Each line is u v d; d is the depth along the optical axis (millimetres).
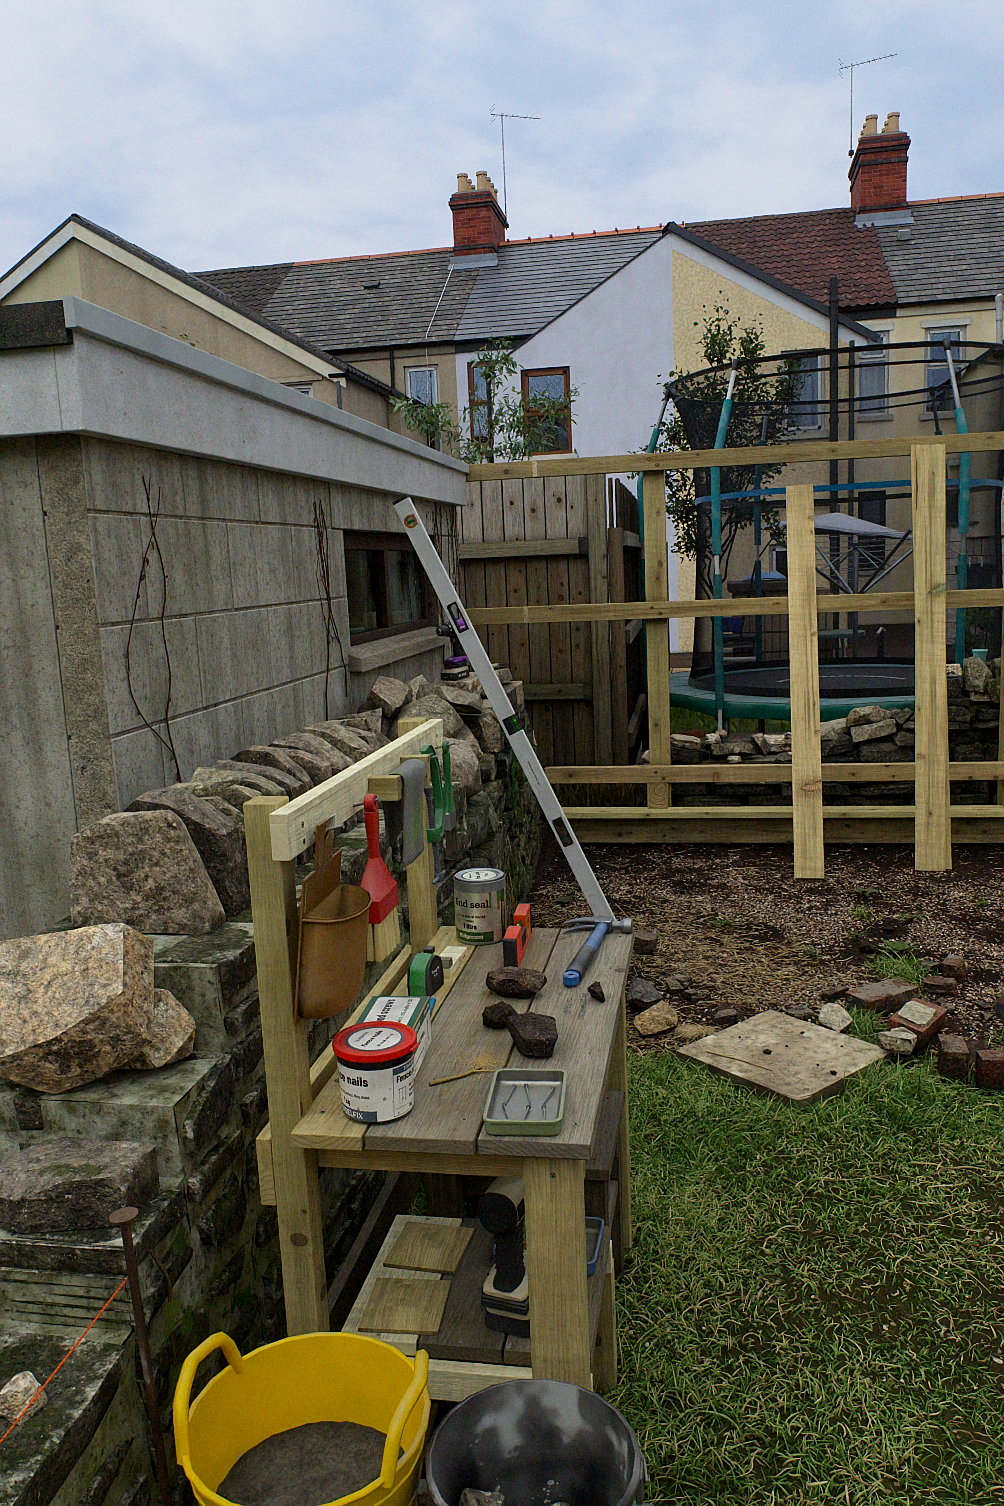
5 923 2417
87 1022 1606
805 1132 2776
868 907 4481
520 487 6177
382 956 1685
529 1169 1494
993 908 4420
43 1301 1487
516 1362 1626
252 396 2921
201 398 2625
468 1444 1353
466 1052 1731
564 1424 1377
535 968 2075
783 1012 3527
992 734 5533
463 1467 1345
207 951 1824
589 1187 1967
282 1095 1541
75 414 2131
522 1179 1650
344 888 1626
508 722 4092
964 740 5514
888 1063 3114
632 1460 1274
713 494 6144
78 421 2132
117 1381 1414
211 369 2636
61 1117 1646
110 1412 1409
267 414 3016
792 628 5238
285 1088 1538
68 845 2358
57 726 2315
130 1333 1469
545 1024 1738
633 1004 3552
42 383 2133
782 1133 2792
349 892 1624
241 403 2849
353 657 3802
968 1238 2321
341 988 1510
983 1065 2914
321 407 3380
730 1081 3011
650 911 4589
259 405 2963
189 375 2568
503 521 6242
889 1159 2648
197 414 2603
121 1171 1513
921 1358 1996
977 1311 2115
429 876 2252
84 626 2269
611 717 6266
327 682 3573
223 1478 1369
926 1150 2676
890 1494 1714
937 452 5040
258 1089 1862
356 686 3885
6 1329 1482
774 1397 1923
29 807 2359
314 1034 2169
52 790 2342
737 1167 2619
